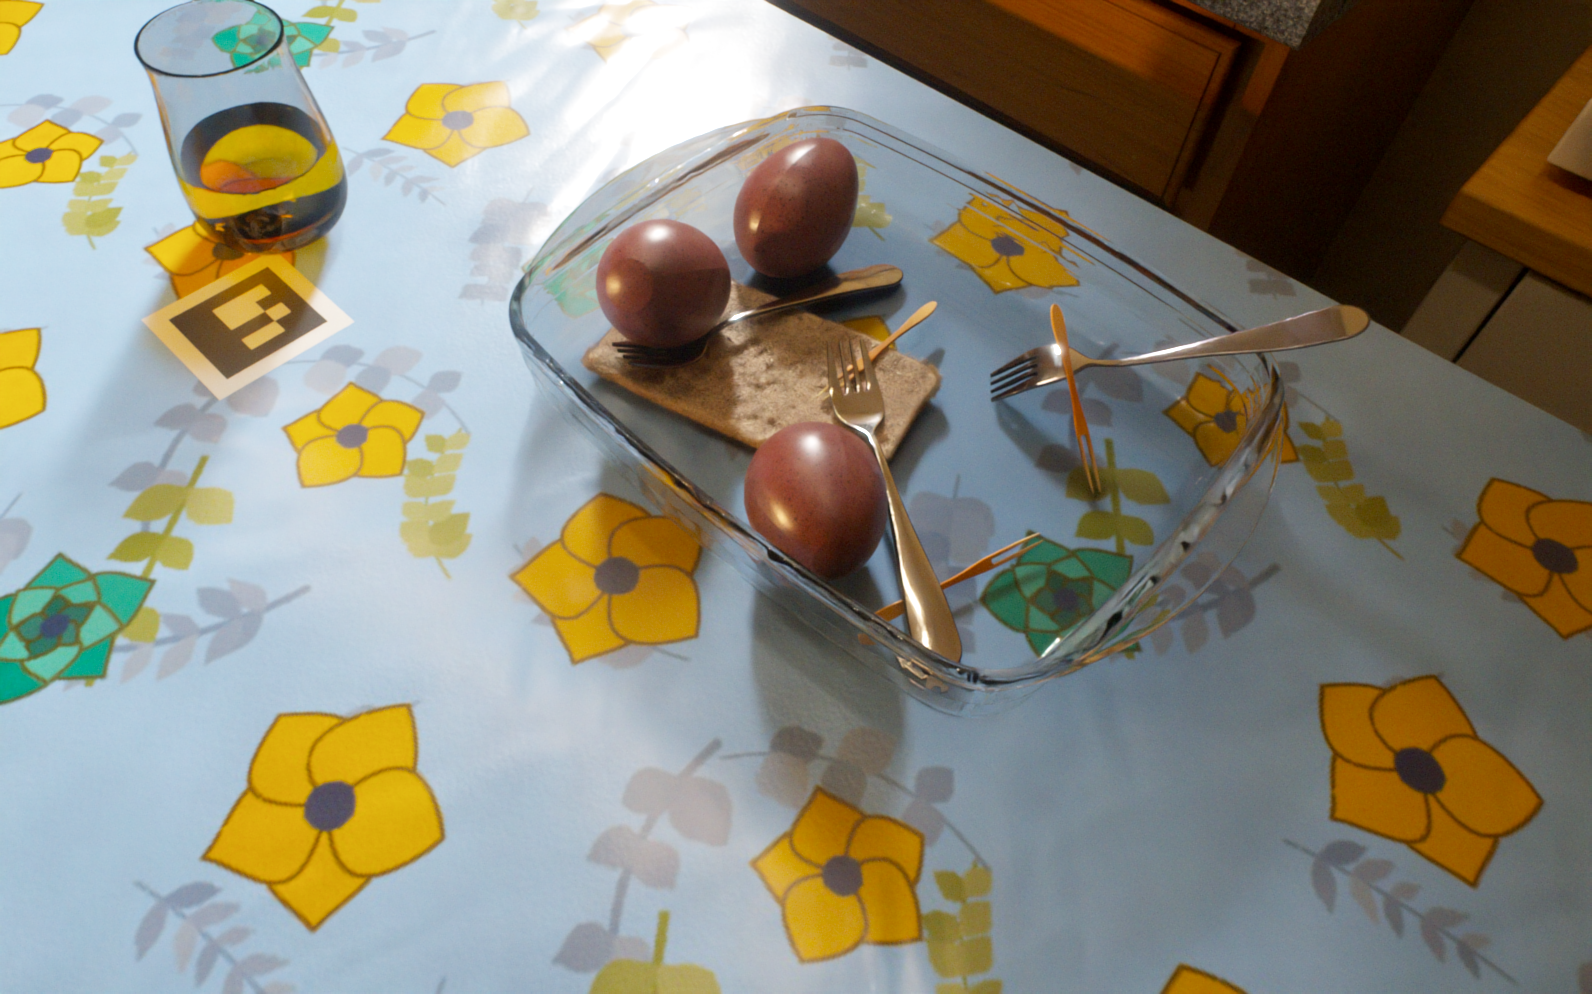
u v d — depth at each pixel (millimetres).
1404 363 574
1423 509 518
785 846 414
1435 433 547
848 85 702
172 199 616
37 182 621
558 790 424
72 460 508
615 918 397
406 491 504
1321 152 988
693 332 511
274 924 391
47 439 514
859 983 386
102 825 410
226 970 382
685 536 495
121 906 393
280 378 541
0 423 519
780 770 432
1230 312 592
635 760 432
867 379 527
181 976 380
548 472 513
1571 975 397
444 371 548
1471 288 779
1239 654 469
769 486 446
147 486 501
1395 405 557
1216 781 435
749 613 473
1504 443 544
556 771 428
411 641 459
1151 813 426
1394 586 492
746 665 458
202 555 480
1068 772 435
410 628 463
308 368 546
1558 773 442
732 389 531
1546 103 791
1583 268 708
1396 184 1287
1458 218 743
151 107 665
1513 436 547
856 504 436
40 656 449
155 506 494
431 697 444
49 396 530
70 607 463
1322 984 392
